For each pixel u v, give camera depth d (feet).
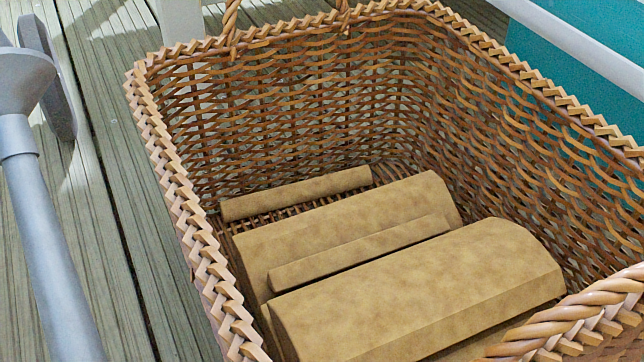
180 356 1.580
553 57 2.043
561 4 1.934
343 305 1.276
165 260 1.821
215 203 1.914
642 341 1.148
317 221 1.635
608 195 2.009
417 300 1.288
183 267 1.800
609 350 1.072
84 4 3.164
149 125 1.281
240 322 0.890
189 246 1.035
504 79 1.523
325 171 2.042
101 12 3.094
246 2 3.202
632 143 1.230
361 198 1.714
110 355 1.571
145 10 3.116
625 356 1.212
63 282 1.005
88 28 2.975
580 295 0.747
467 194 1.869
